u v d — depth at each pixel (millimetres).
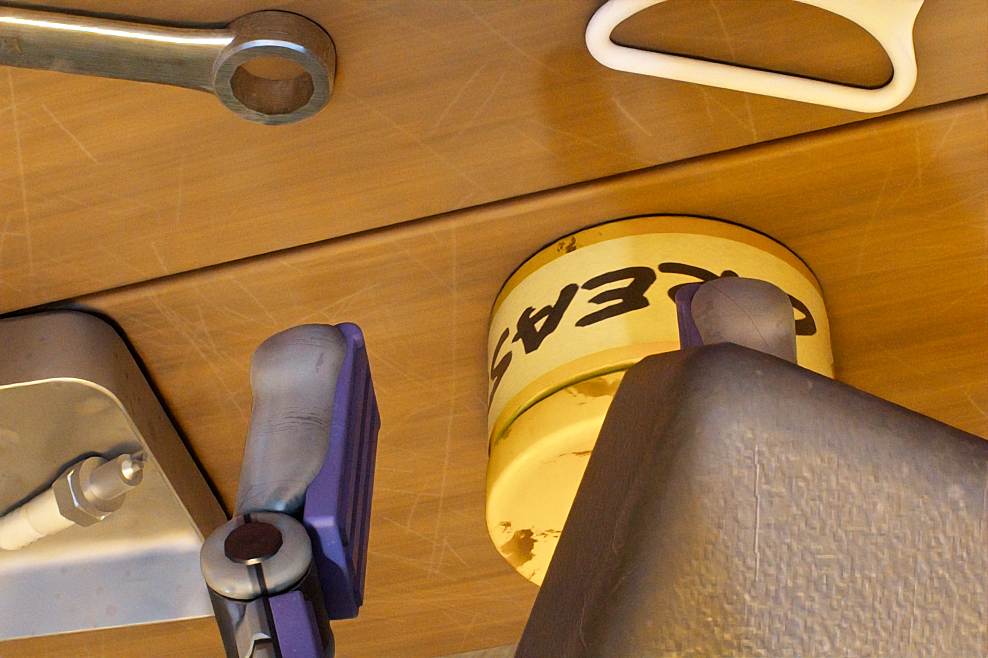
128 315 610
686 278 564
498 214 580
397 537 694
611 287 565
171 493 623
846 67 538
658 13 525
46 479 665
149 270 595
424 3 522
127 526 684
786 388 110
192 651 748
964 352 624
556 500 570
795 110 550
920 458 110
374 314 610
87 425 644
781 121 553
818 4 515
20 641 744
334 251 591
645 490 110
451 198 574
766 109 549
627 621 108
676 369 112
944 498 110
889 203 576
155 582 682
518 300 585
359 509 256
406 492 675
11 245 587
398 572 710
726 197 574
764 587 109
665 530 109
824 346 580
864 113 551
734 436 109
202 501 650
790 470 109
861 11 517
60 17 517
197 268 596
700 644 108
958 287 602
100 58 523
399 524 689
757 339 258
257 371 266
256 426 259
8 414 640
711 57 536
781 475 109
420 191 572
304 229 583
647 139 558
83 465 646
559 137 557
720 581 108
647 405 115
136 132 554
